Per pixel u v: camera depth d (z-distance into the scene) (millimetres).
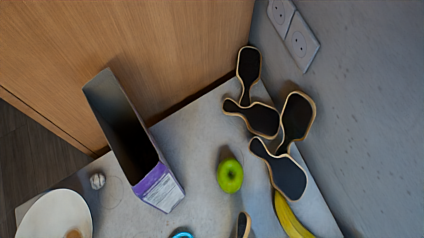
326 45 445
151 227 595
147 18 458
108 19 416
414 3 284
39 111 485
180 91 718
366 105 404
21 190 1366
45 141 1458
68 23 383
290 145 600
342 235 584
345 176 527
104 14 405
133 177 436
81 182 632
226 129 674
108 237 589
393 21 315
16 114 1518
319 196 613
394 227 440
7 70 387
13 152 1438
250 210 604
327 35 434
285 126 588
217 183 627
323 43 450
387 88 356
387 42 332
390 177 409
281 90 668
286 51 578
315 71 500
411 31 298
